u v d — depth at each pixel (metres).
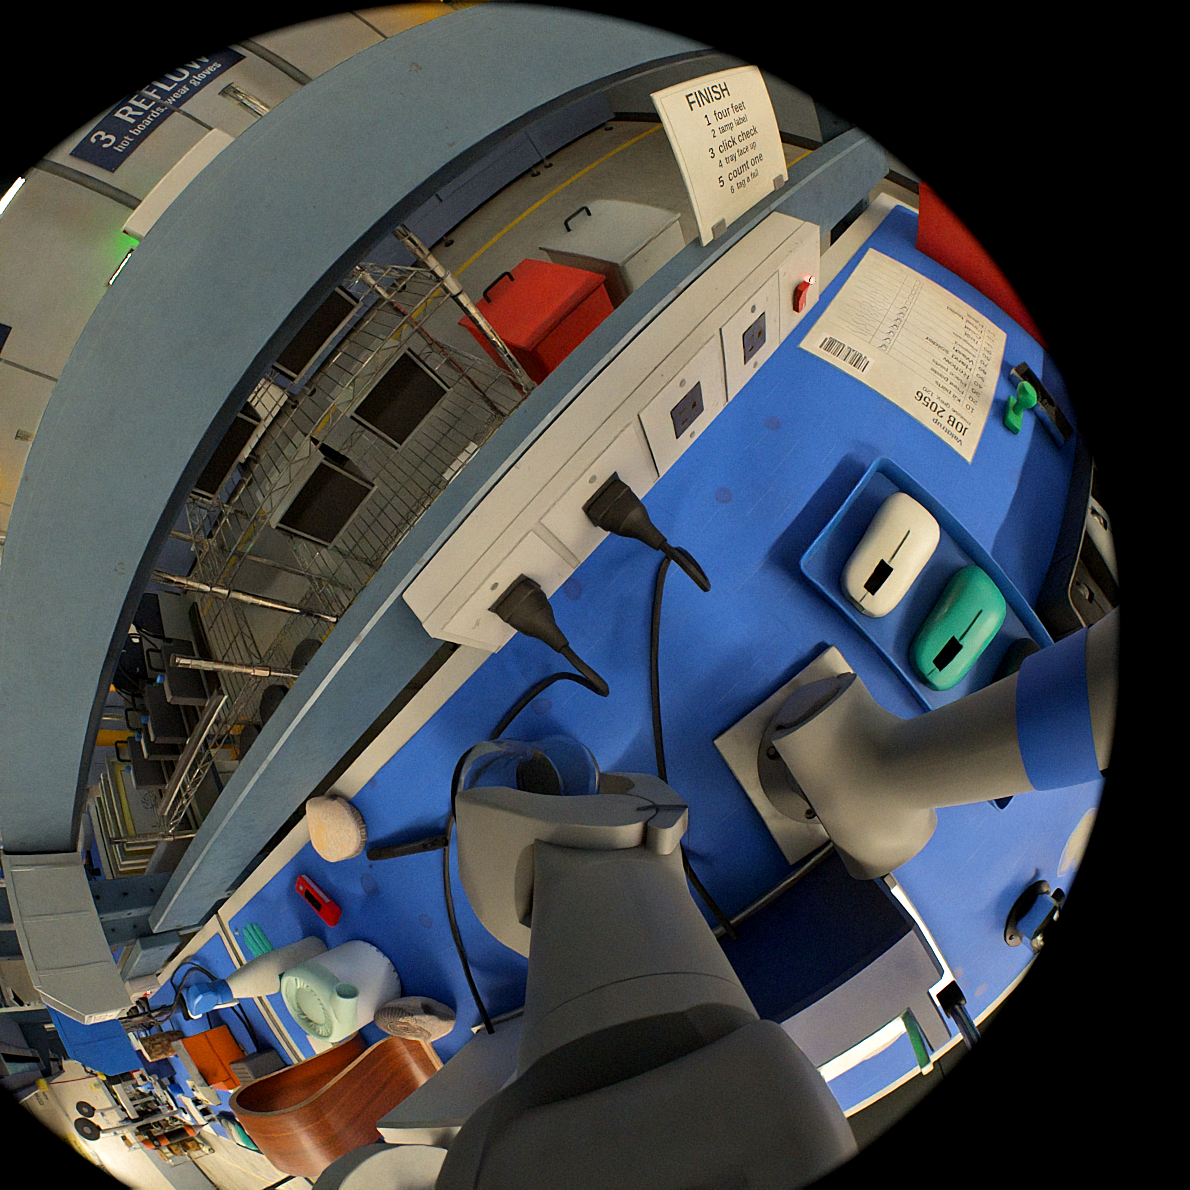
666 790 0.189
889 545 0.230
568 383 0.247
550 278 0.860
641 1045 0.062
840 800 0.160
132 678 1.034
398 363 0.847
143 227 0.304
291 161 0.070
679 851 0.152
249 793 0.369
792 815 0.259
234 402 0.142
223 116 0.946
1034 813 0.127
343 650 0.313
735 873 0.289
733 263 0.192
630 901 0.111
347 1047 0.403
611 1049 0.063
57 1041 1.184
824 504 0.289
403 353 0.833
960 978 0.125
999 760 0.066
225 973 0.659
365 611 0.306
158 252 0.073
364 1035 0.455
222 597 0.785
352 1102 0.284
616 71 0.061
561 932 0.111
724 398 0.267
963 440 0.200
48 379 1.588
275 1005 0.564
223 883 0.504
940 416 0.214
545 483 0.250
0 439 1.642
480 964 0.391
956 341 0.184
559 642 0.274
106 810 1.318
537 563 0.284
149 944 0.569
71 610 0.138
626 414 0.227
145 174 1.026
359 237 0.106
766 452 0.320
